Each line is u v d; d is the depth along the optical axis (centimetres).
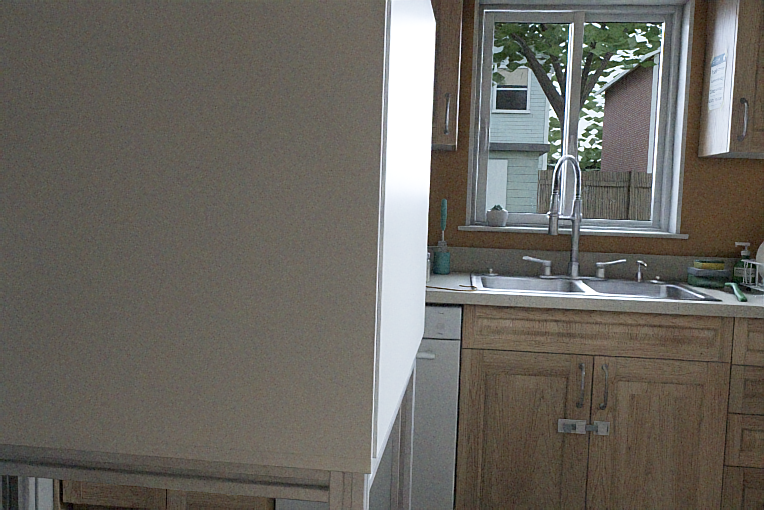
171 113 92.9
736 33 245.0
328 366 92.8
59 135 95.0
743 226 279.7
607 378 225.9
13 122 95.7
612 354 229.4
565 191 296.0
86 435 97.7
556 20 291.3
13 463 101.3
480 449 236.4
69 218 95.7
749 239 279.9
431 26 160.8
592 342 229.8
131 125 93.7
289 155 91.4
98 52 93.5
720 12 260.9
